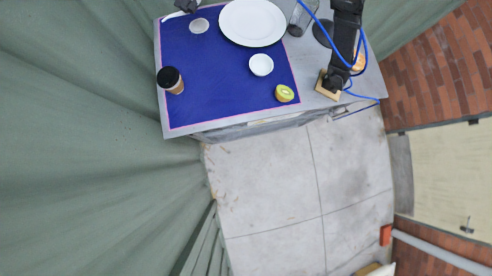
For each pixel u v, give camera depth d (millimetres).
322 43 579
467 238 525
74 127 261
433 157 991
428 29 734
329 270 1518
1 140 107
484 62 342
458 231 643
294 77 579
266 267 1529
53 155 217
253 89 577
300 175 1582
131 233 396
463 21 387
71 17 233
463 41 463
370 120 1610
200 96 576
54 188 202
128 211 382
